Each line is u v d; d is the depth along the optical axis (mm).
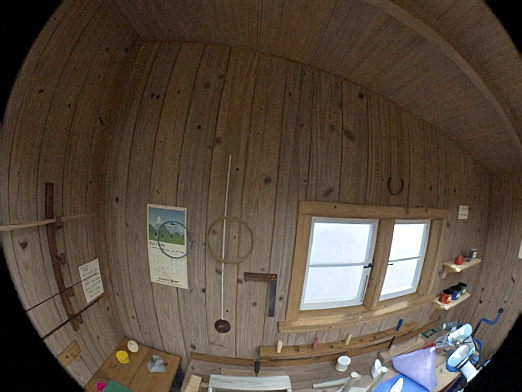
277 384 526
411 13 287
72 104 429
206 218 793
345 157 853
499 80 301
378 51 600
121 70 681
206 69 802
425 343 744
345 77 864
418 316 894
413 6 291
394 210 857
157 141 776
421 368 474
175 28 689
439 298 885
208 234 751
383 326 863
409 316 886
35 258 251
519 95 243
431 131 920
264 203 816
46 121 310
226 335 780
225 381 512
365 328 852
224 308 784
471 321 800
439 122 861
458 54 307
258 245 809
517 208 640
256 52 826
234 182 804
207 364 721
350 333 801
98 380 261
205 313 775
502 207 830
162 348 738
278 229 816
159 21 622
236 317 791
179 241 772
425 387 353
